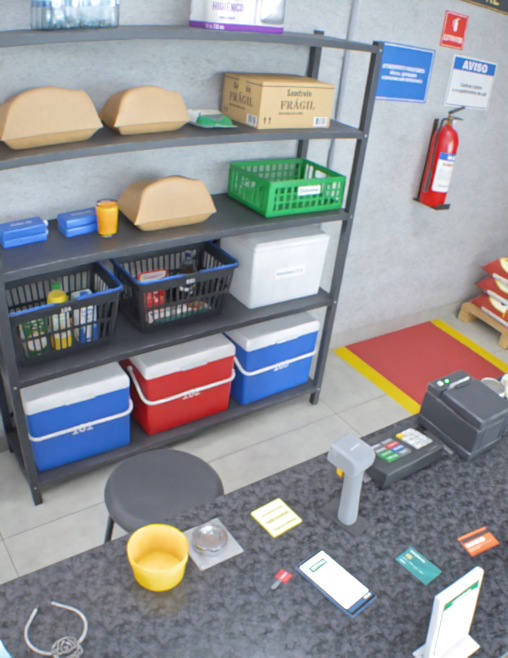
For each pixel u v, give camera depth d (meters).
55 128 1.605
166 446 2.716
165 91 1.763
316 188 2.301
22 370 2.022
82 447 2.378
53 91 1.542
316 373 2.960
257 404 2.838
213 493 1.539
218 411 2.748
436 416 1.505
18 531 2.226
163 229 2.068
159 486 1.536
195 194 2.055
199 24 1.741
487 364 3.622
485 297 3.886
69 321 2.106
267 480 1.343
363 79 2.500
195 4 1.715
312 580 1.129
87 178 2.071
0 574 2.056
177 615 1.045
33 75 1.708
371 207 3.044
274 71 2.231
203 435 2.804
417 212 3.281
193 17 1.748
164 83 2.007
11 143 1.554
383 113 2.695
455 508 1.335
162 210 2.011
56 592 1.045
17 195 1.945
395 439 1.465
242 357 2.661
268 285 2.502
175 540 1.125
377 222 3.140
